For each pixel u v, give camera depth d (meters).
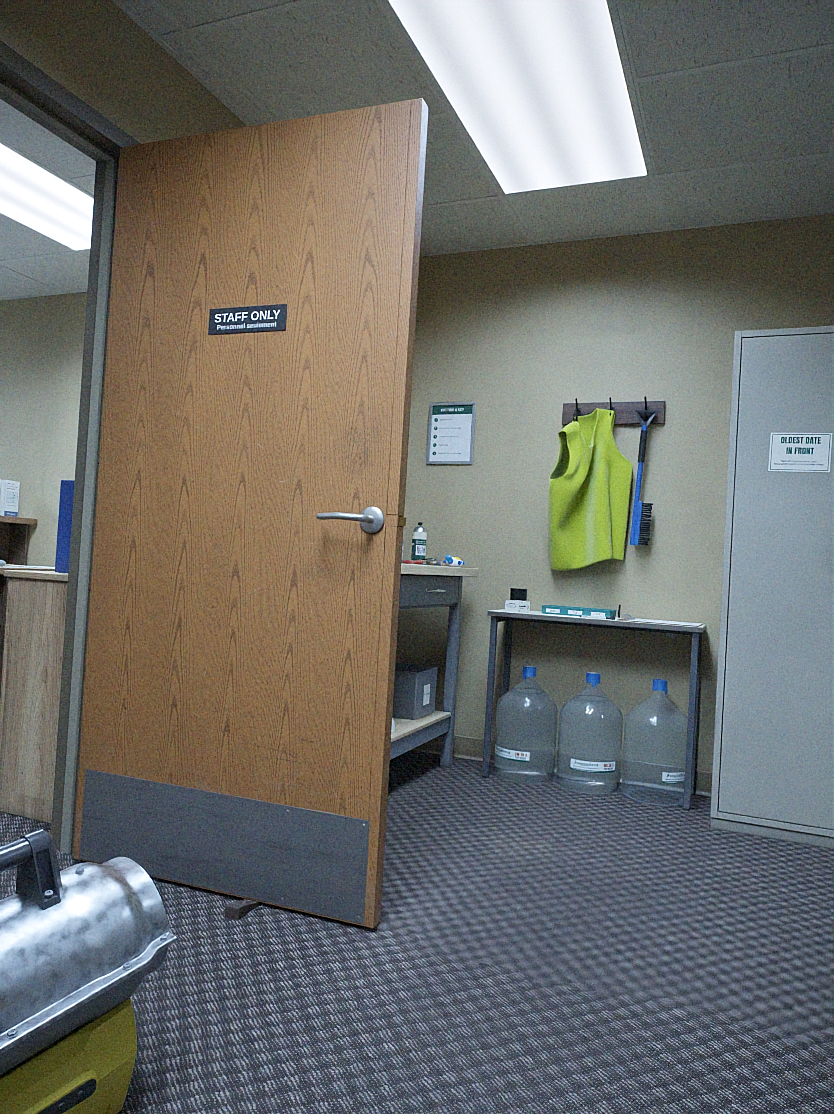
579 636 3.516
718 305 3.349
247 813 2.009
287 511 2.004
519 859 2.424
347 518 1.870
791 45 2.226
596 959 1.817
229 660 2.046
